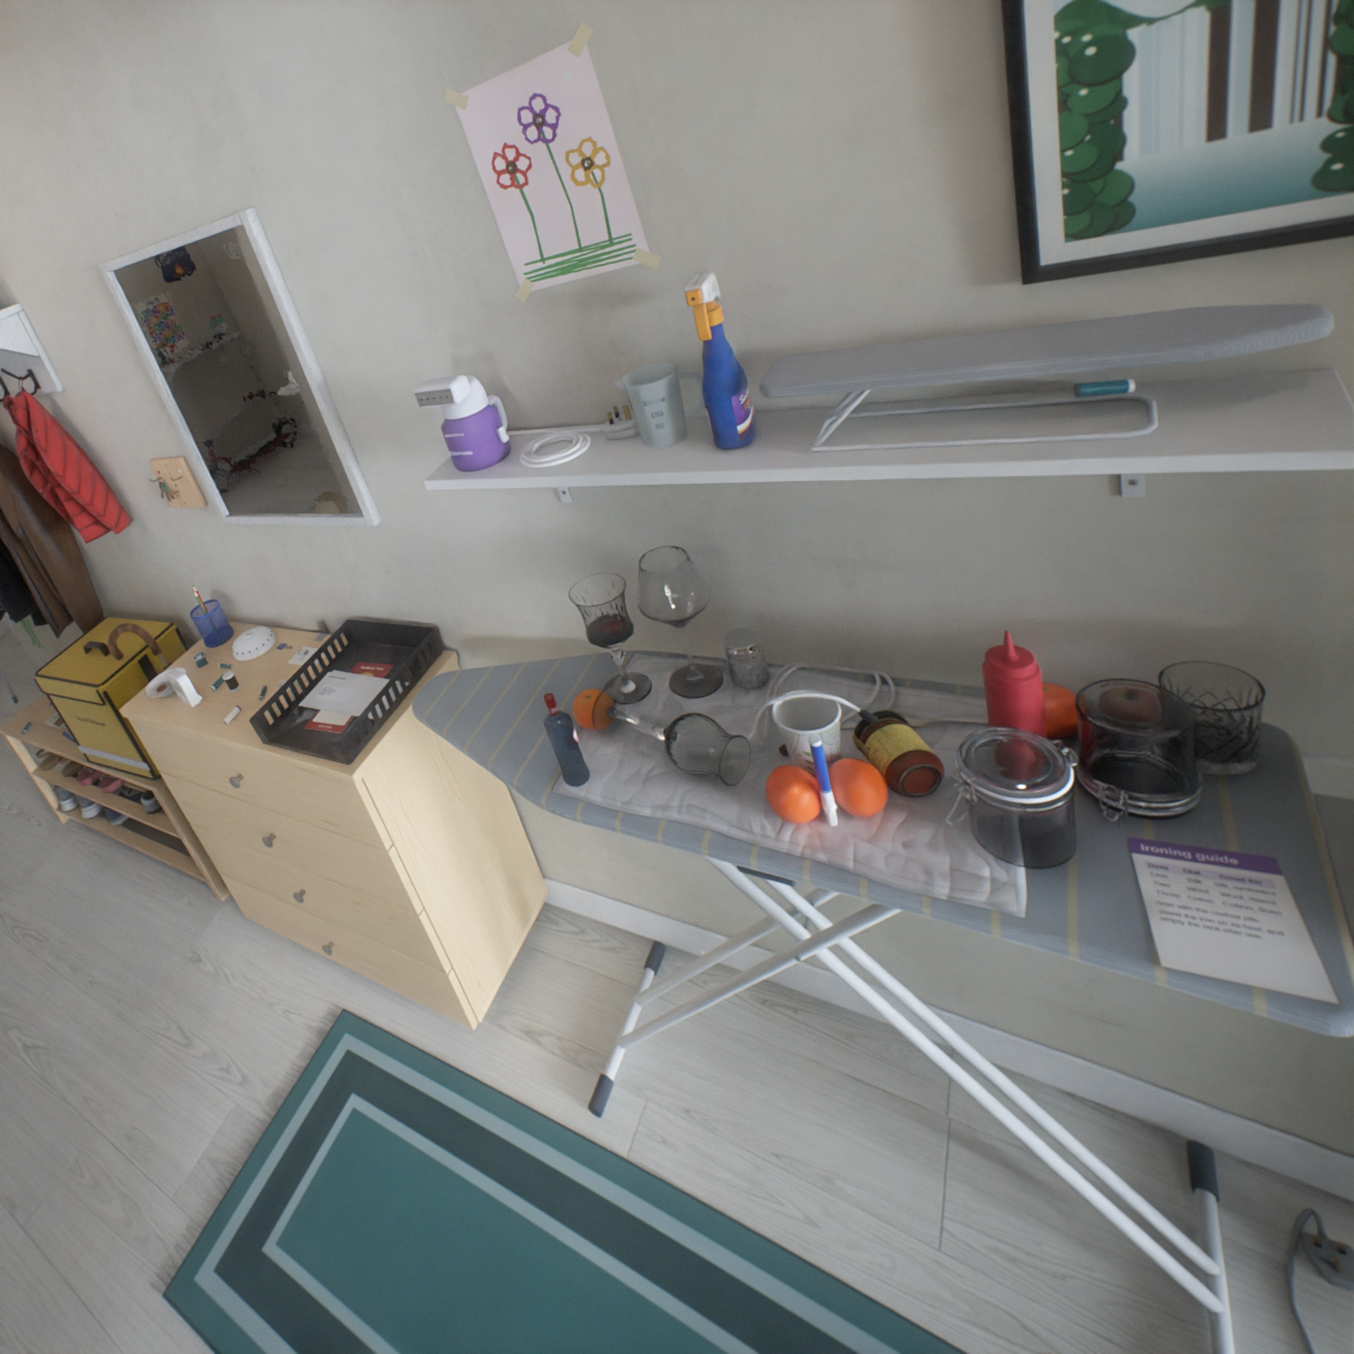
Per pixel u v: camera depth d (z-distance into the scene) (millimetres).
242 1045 2025
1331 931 781
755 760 1156
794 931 1279
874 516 1135
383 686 1743
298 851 1867
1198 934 807
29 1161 1958
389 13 1171
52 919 2648
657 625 1447
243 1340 1515
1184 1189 1301
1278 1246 1227
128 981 2321
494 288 1298
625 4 997
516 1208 1540
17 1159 1973
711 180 1040
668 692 1335
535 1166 1587
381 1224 1592
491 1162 1617
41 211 1866
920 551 1123
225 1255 1639
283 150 1397
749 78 963
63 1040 2222
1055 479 990
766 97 962
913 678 1221
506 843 1919
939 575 1124
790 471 989
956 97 867
